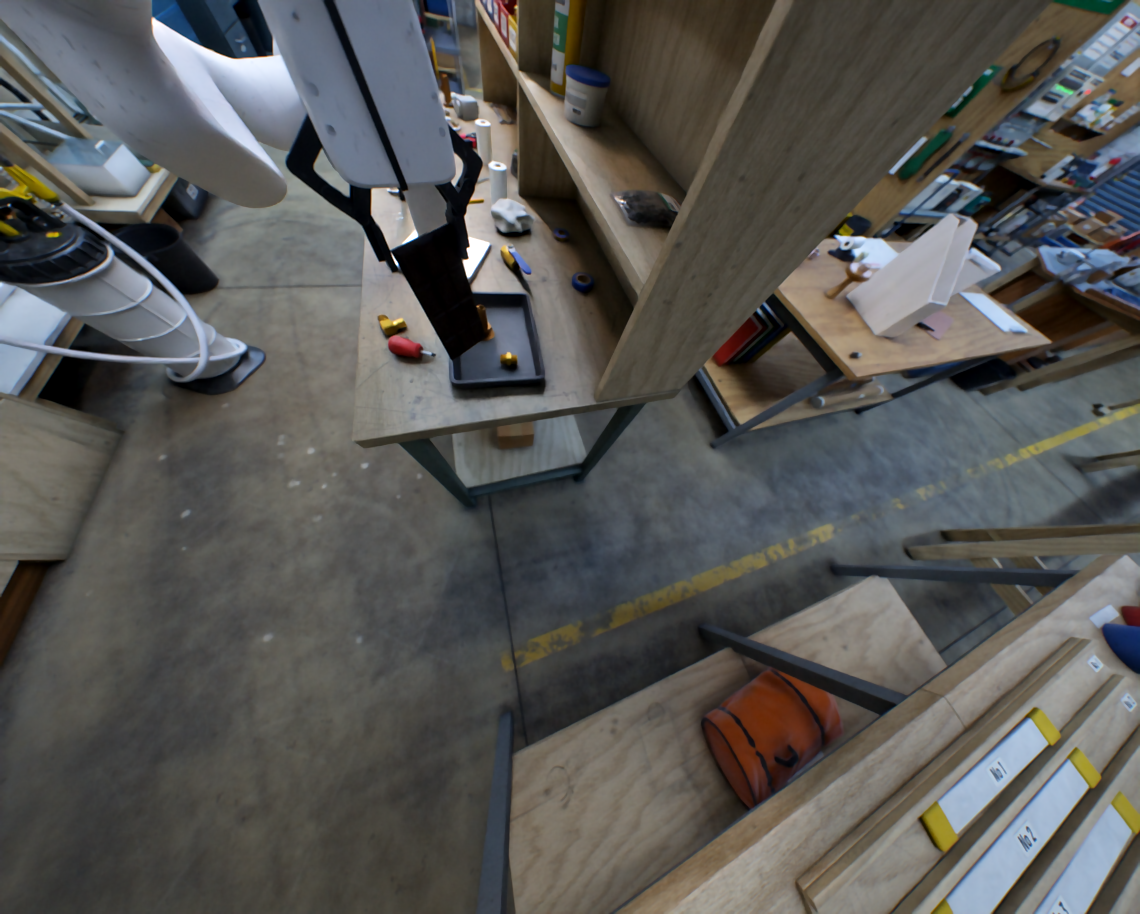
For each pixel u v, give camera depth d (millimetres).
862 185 276
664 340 428
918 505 1736
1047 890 391
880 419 2059
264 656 931
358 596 1047
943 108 231
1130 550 1034
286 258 1777
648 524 1375
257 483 1163
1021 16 190
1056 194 3492
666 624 1184
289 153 193
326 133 188
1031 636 596
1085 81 2758
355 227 2035
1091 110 3109
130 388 1250
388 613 1040
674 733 871
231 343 1343
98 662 862
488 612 1095
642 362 470
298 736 863
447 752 902
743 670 984
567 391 563
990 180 3765
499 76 1183
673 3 453
